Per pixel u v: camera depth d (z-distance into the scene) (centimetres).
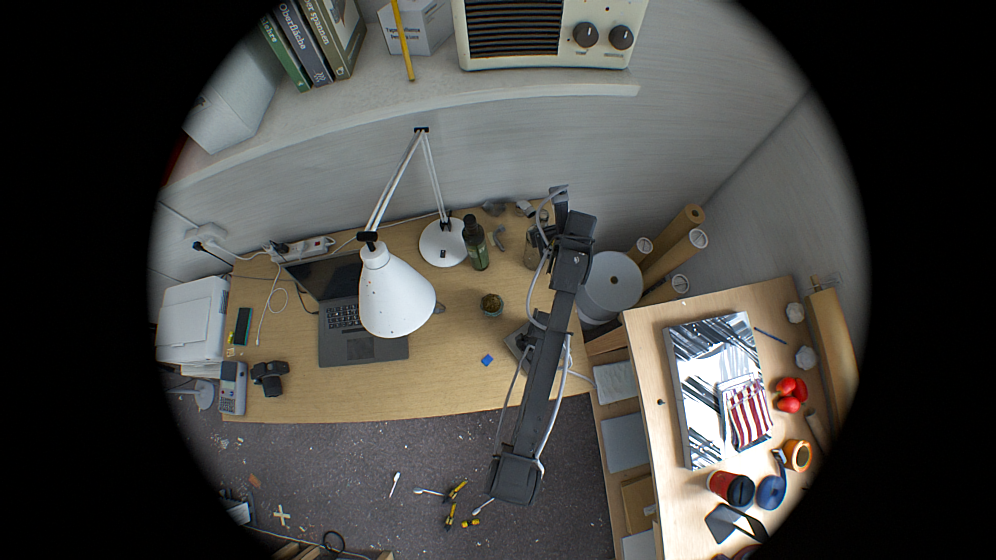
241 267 96.8
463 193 96.7
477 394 83.5
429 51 33.1
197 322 83.6
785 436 63.6
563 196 58.2
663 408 68.7
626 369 131.9
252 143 29.5
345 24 29.7
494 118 68.3
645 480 112.7
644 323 76.2
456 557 121.7
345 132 62.2
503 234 100.5
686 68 56.0
